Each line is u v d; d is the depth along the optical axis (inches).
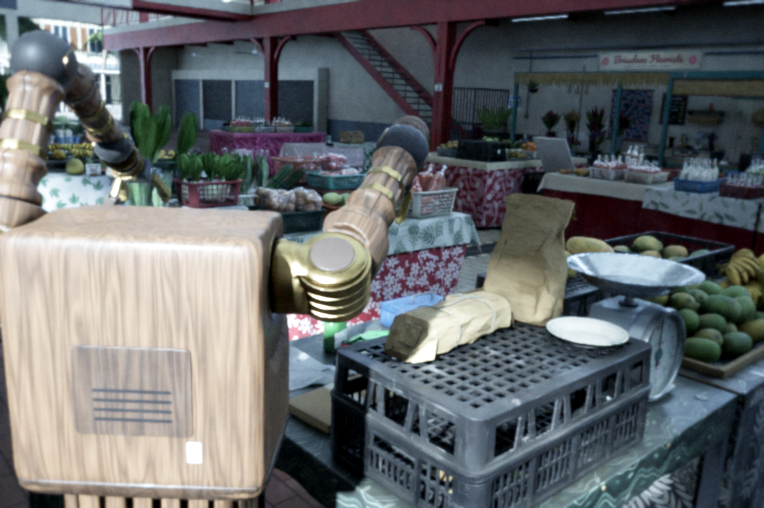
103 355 31.96
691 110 536.54
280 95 968.07
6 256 31.02
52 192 206.42
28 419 32.85
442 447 53.68
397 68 793.70
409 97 739.27
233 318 31.58
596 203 273.05
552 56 631.85
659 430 59.19
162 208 38.54
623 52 457.81
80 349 31.90
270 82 766.61
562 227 57.51
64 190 208.78
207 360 32.07
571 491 49.23
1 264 31.14
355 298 35.44
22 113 37.57
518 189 349.77
